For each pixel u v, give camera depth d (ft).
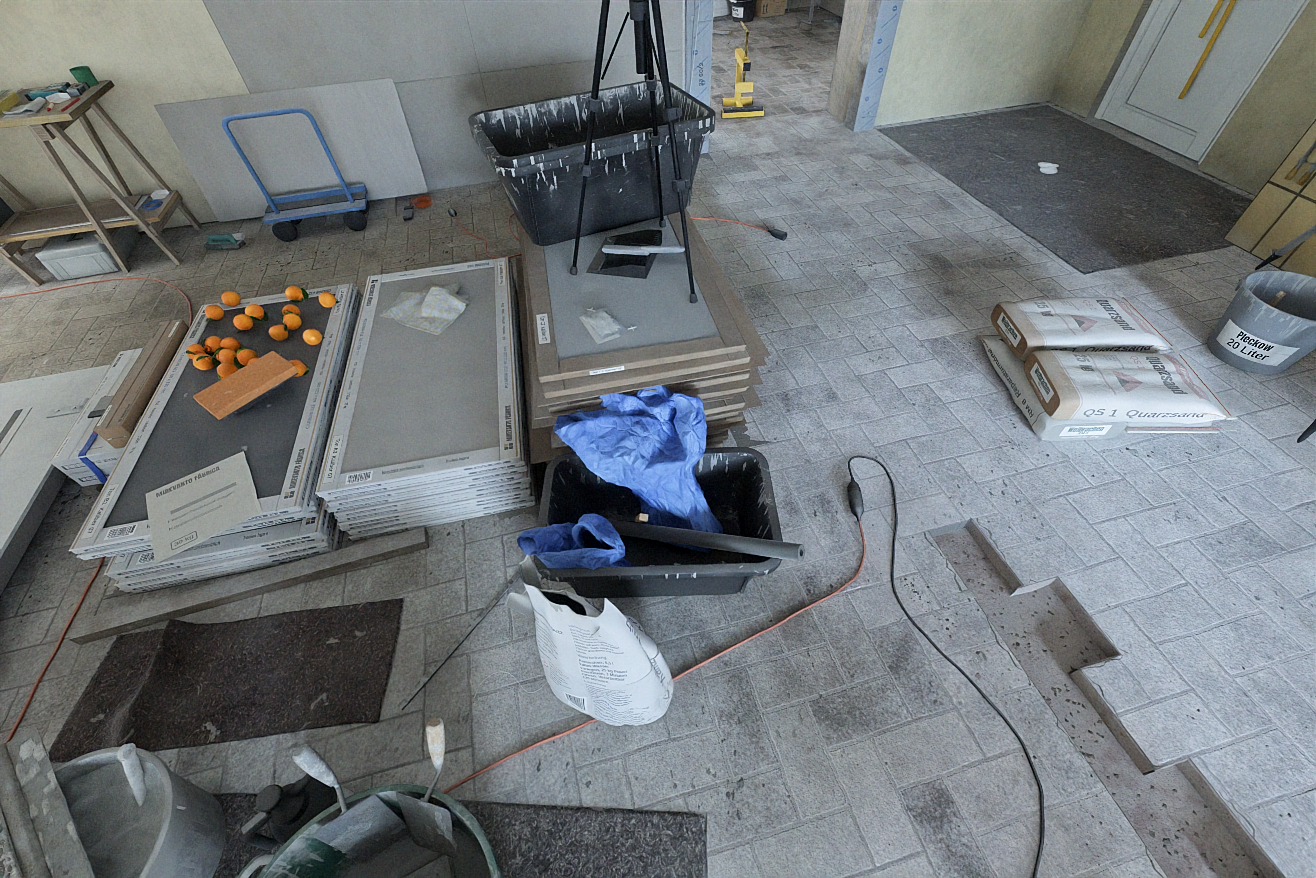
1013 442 6.655
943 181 11.210
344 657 5.195
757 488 5.422
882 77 12.297
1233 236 9.300
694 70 11.235
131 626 5.407
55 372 8.126
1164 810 4.355
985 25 12.205
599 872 4.079
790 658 5.062
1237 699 4.713
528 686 4.975
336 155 10.614
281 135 10.224
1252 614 5.189
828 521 6.011
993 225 10.006
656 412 5.207
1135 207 10.249
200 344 7.129
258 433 6.045
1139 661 4.944
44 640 5.411
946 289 8.759
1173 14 11.234
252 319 7.455
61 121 8.543
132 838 3.779
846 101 13.120
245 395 5.999
